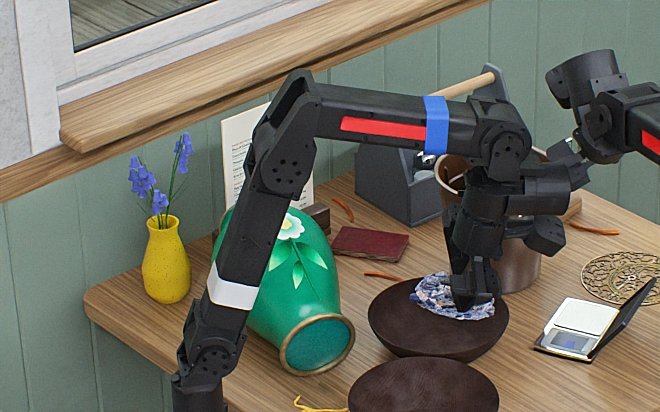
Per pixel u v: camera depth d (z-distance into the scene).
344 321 2.363
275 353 2.452
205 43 2.715
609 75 2.203
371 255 2.638
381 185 2.735
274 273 2.390
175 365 2.442
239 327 2.251
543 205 2.229
